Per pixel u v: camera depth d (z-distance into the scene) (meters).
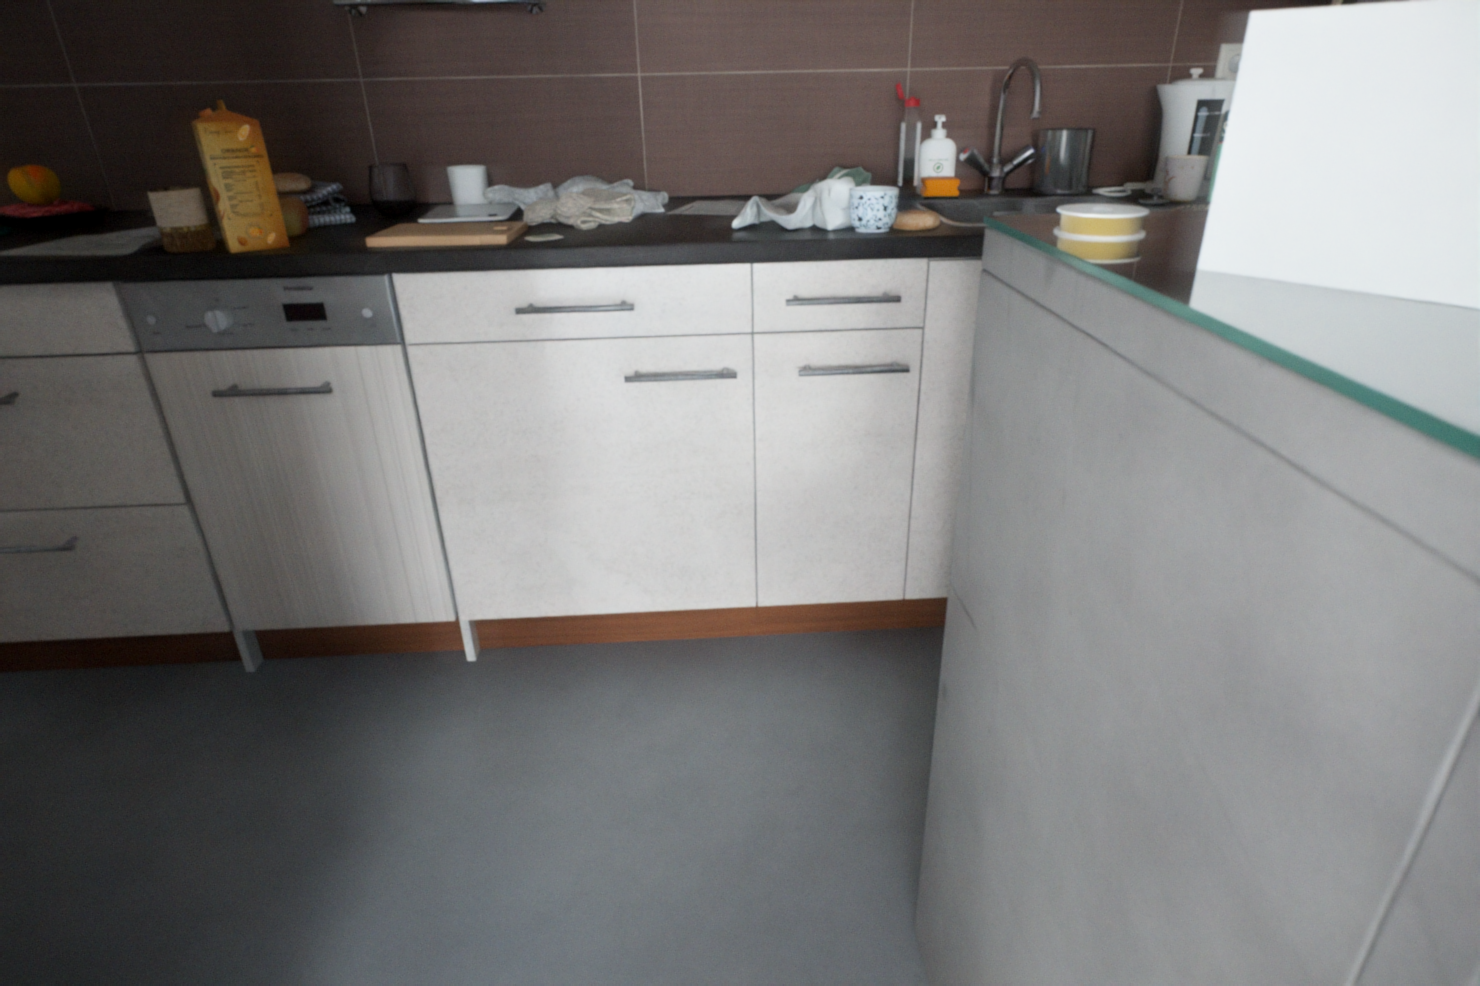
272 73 1.824
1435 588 0.318
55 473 1.555
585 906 1.264
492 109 1.879
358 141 1.891
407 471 1.594
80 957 1.203
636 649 1.837
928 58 1.887
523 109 1.883
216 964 1.190
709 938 1.213
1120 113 1.960
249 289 1.435
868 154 1.966
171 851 1.369
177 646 1.798
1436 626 0.318
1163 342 0.498
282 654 1.822
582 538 1.677
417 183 1.935
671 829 1.392
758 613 1.850
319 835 1.393
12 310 1.427
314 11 1.779
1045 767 0.705
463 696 1.705
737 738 1.582
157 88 1.823
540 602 1.735
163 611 1.692
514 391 1.539
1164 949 0.526
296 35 1.796
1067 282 0.625
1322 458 0.374
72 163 1.876
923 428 1.619
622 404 1.562
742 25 1.837
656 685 1.726
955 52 1.885
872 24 1.851
